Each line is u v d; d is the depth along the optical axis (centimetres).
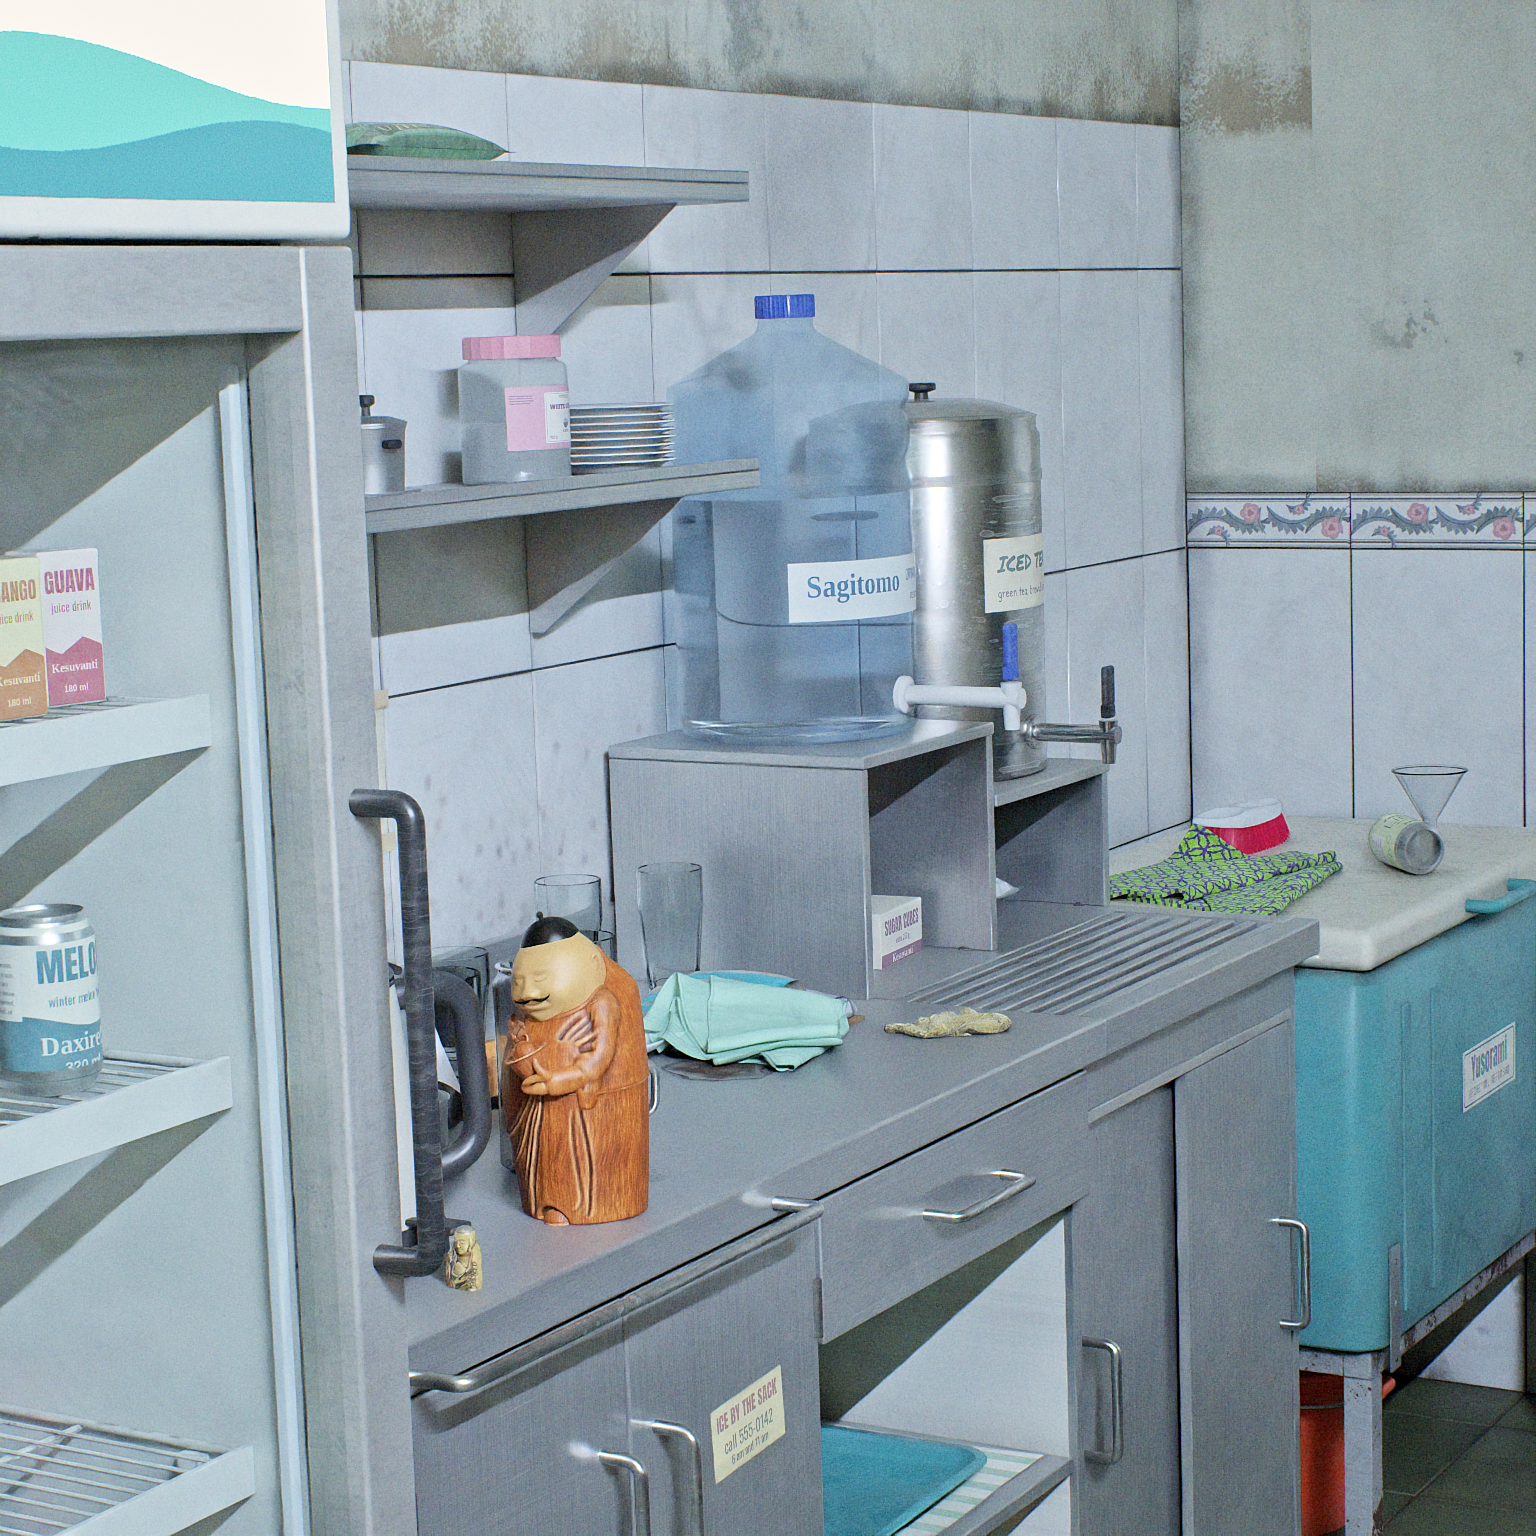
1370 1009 376.9
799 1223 260.3
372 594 311.9
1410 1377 474.7
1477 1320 468.3
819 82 379.6
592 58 339.9
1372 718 464.2
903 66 396.9
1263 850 432.6
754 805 336.1
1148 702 466.0
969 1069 300.5
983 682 361.3
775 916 336.6
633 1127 253.0
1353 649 464.3
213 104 194.5
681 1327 256.8
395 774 316.1
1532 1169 428.1
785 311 340.1
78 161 184.9
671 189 309.8
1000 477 359.5
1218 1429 357.2
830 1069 302.5
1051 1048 310.1
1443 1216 398.7
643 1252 250.2
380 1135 213.0
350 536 207.7
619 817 345.0
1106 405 450.1
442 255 319.2
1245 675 473.3
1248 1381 364.1
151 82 189.8
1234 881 399.7
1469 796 458.4
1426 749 460.7
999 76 418.6
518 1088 252.6
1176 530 471.9
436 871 322.4
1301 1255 368.9
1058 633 440.0
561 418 308.5
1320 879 404.3
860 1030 318.6
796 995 317.3
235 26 195.9
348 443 207.2
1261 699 472.5
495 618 329.2
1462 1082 402.7
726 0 361.8
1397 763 463.2
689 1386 258.2
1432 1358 472.7
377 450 287.3
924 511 357.6
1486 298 447.6
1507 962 415.8
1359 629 463.4
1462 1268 405.6
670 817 341.6
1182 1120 346.6
